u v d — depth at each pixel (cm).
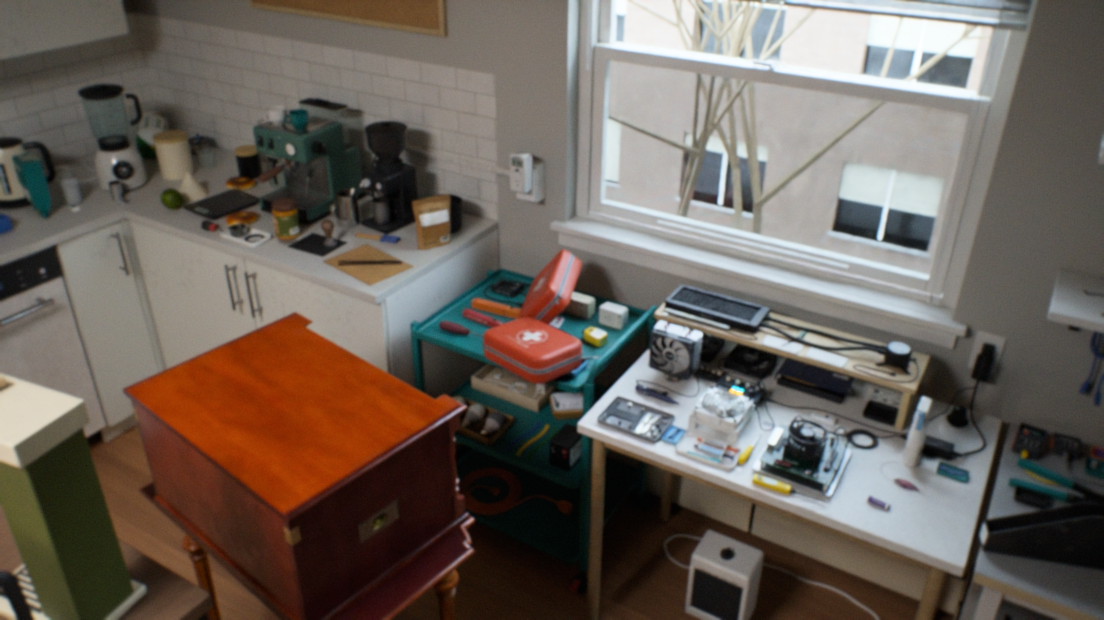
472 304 278.2
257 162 334.1
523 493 296.1
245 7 324.6
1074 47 193.0
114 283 315.5
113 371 324.5
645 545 291.6
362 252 278.9
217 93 353.3
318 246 282.4
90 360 316.3
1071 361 220.7
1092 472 208.6
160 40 358.5
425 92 295.8
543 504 291.5
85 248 302.3
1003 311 224.5
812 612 267.6
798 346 234.0
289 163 296.0
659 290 278.4
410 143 309.0
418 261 274.4
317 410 186.5
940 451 213.4
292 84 328.3
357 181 313.4
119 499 309.9
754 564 251.5
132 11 359.4
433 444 186.5
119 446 335.9
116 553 147.5
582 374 245.9
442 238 282.5
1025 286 219.1
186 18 344.5
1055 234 210.6
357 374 198.6
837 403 234.3
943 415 230.0
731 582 250.6
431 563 192.3
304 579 168.9
